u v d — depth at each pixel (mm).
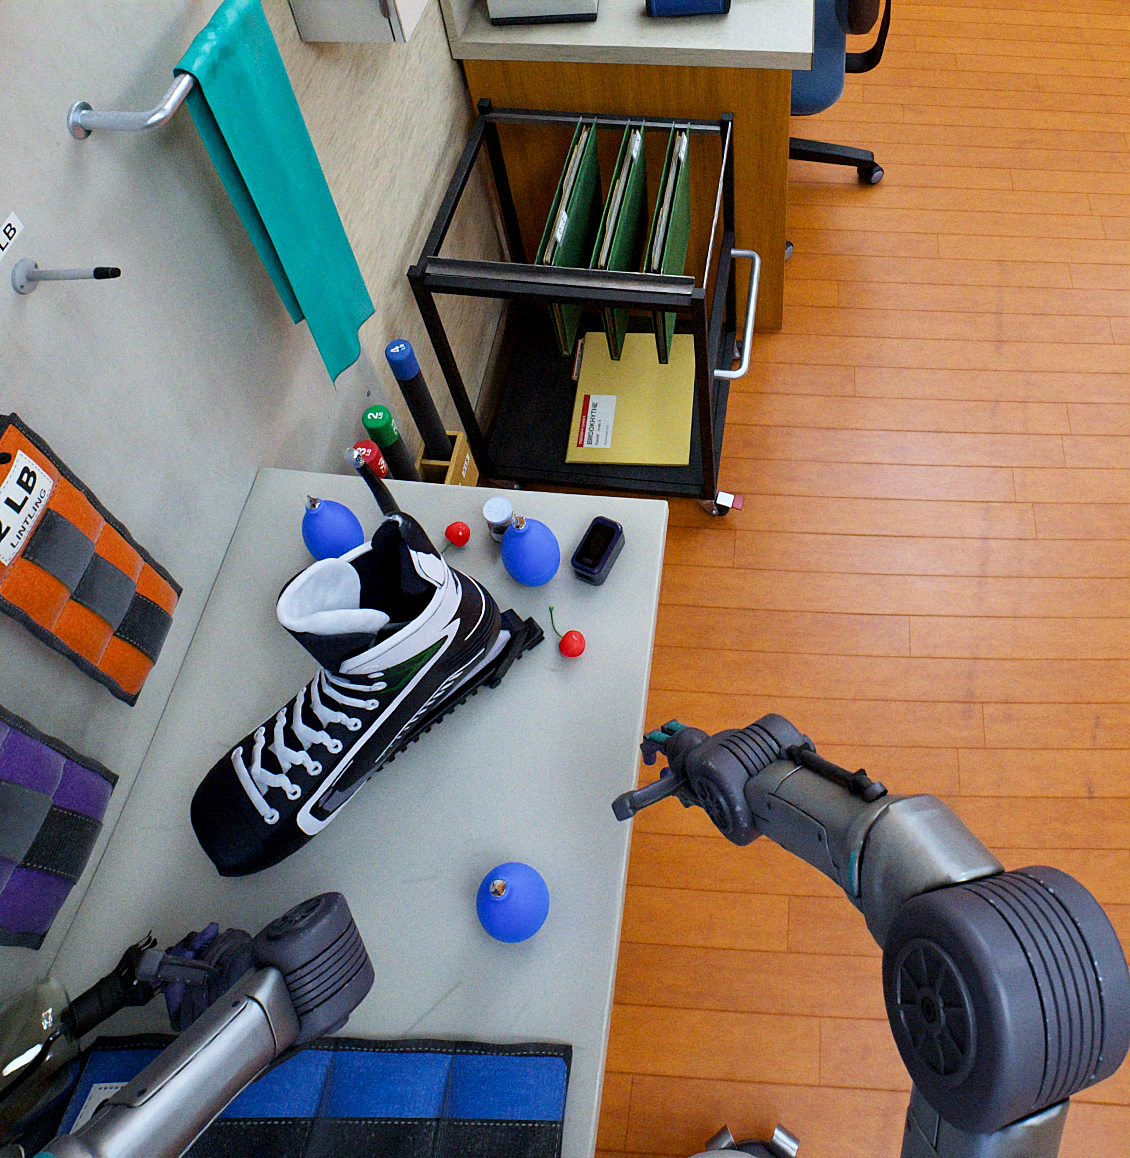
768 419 2039
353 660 685
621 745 871
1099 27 2989
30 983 722
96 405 789
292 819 721
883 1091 1257
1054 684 1654
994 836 1483
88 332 779
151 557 799
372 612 681
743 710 1628
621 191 1589
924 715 1621
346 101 1316
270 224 944
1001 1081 359
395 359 1308
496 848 806
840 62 2135
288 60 1150
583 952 752
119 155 815
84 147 769
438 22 1656
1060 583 1786
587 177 1658
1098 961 395
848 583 1791
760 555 1830
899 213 2445
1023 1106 364
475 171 1894
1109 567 1806
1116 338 2181
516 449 1872
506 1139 649
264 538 1003
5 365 686
